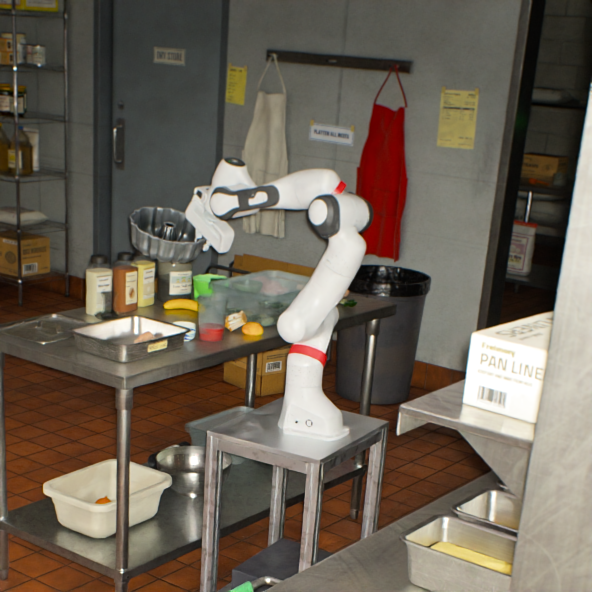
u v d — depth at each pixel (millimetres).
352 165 6514
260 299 4442
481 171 6050
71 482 4068
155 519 4128
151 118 7454
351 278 3387
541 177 8572
